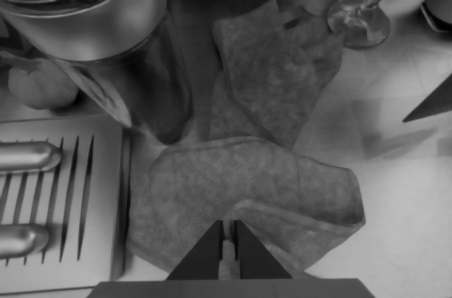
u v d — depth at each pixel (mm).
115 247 195
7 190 228
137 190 207
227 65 250
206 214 206
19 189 207
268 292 66
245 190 221
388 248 216
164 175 213
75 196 205
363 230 221
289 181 221
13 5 78
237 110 254
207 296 65
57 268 187
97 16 86
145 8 99
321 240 187
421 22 302
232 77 247
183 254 196
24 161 192
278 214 194
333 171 222
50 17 82
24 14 82
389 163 242
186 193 209
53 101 232
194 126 253
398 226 222
